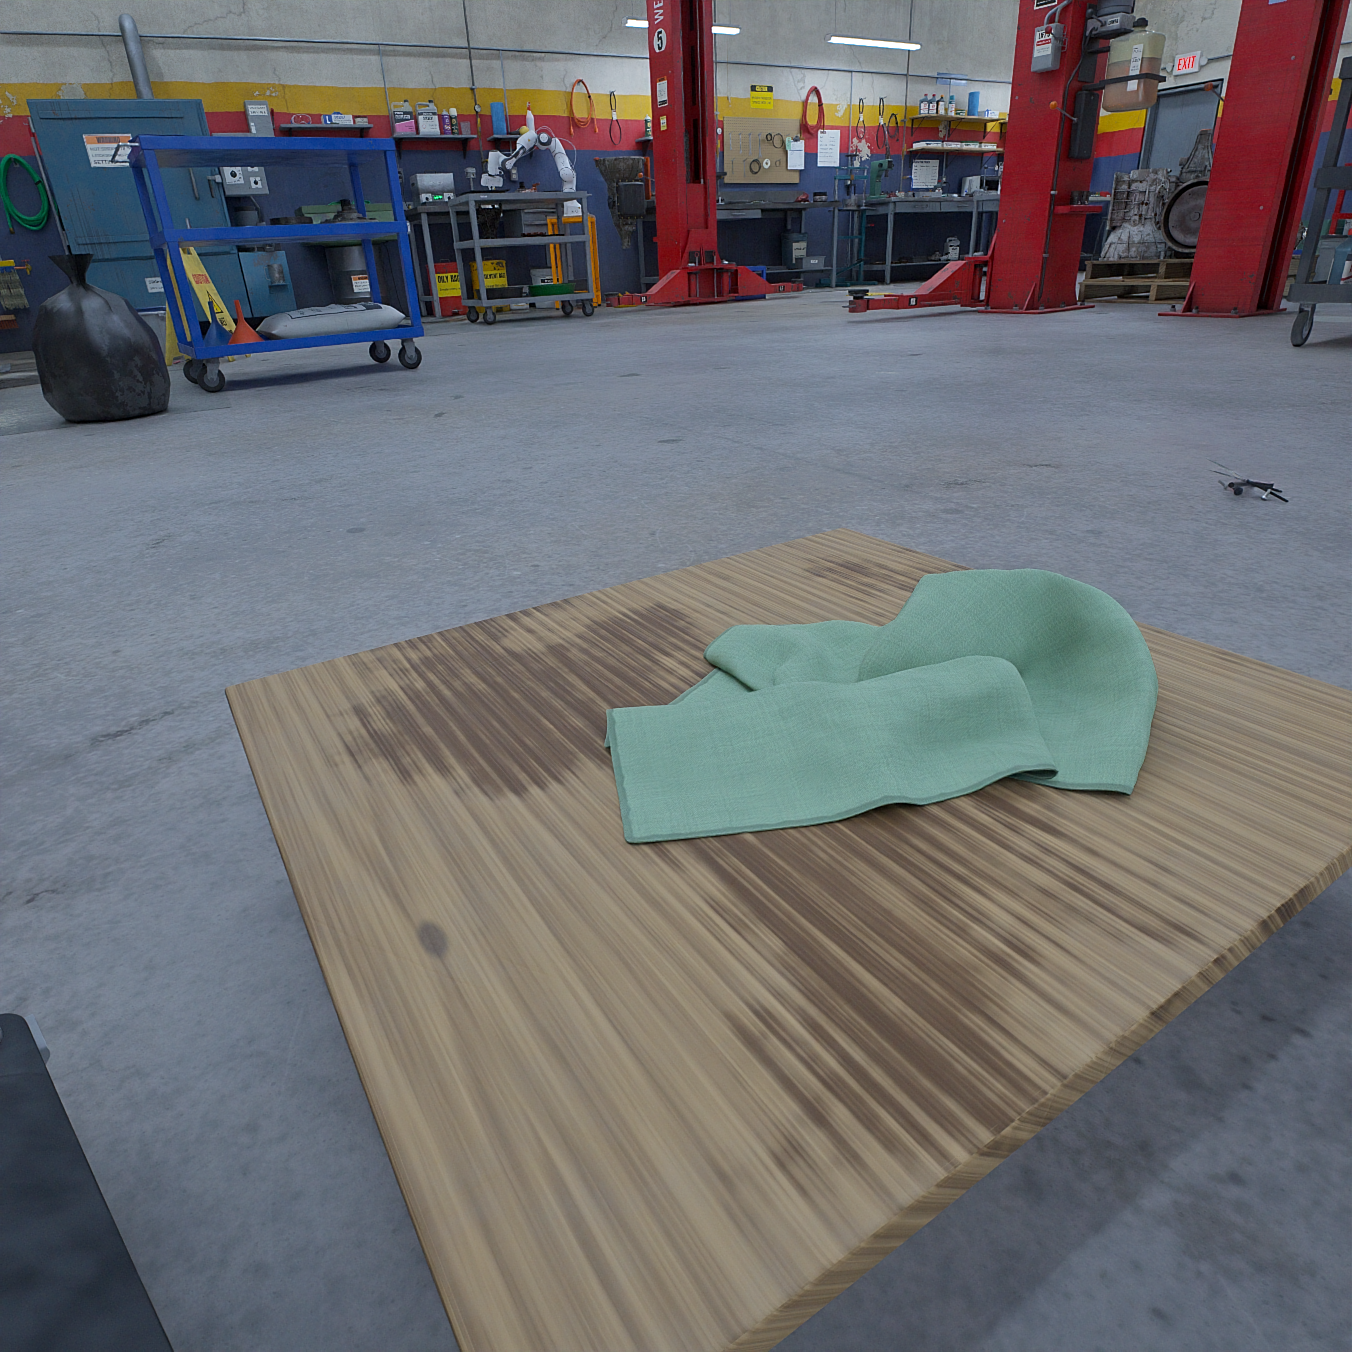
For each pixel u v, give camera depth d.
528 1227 0.235
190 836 0.631
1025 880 0.354
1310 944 0.481
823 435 1.881
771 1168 0.247
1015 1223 0.352
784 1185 0.242
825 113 9.285
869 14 9.082
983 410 2.079
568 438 1.991
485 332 5.482
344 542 1.308
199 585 1.158
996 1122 0.257
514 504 1.464
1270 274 4.389
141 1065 0.445
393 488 1.620
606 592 0.686
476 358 3.901
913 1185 0.240
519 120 7.877
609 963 0.324
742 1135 0.257
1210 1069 0.412
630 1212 0.238
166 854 0.612
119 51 6.352
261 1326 0.329
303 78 6.973
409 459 1.863
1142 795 0.404
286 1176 0.386
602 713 0.503
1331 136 2.726
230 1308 0.335
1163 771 0.421
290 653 0.931
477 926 0.345
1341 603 0.919
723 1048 0.286
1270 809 0.388
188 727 0.787
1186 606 0.931
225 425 2.465
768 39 8.676
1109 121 10.853
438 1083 0.279
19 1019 0.362
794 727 0.441
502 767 0.454
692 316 5.920
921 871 0.363
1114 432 1.782
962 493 1.394
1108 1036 0.282
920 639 0.483
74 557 1.314
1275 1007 0.443
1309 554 1.063
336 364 4.015
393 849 0.394
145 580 1.190
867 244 10.179
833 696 0.447
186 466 1.932
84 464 2.032
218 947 0.523
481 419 2.307
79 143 5.665
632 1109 0.267
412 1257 0.351
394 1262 0.350
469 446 1.964
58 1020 0.475
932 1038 0.286
